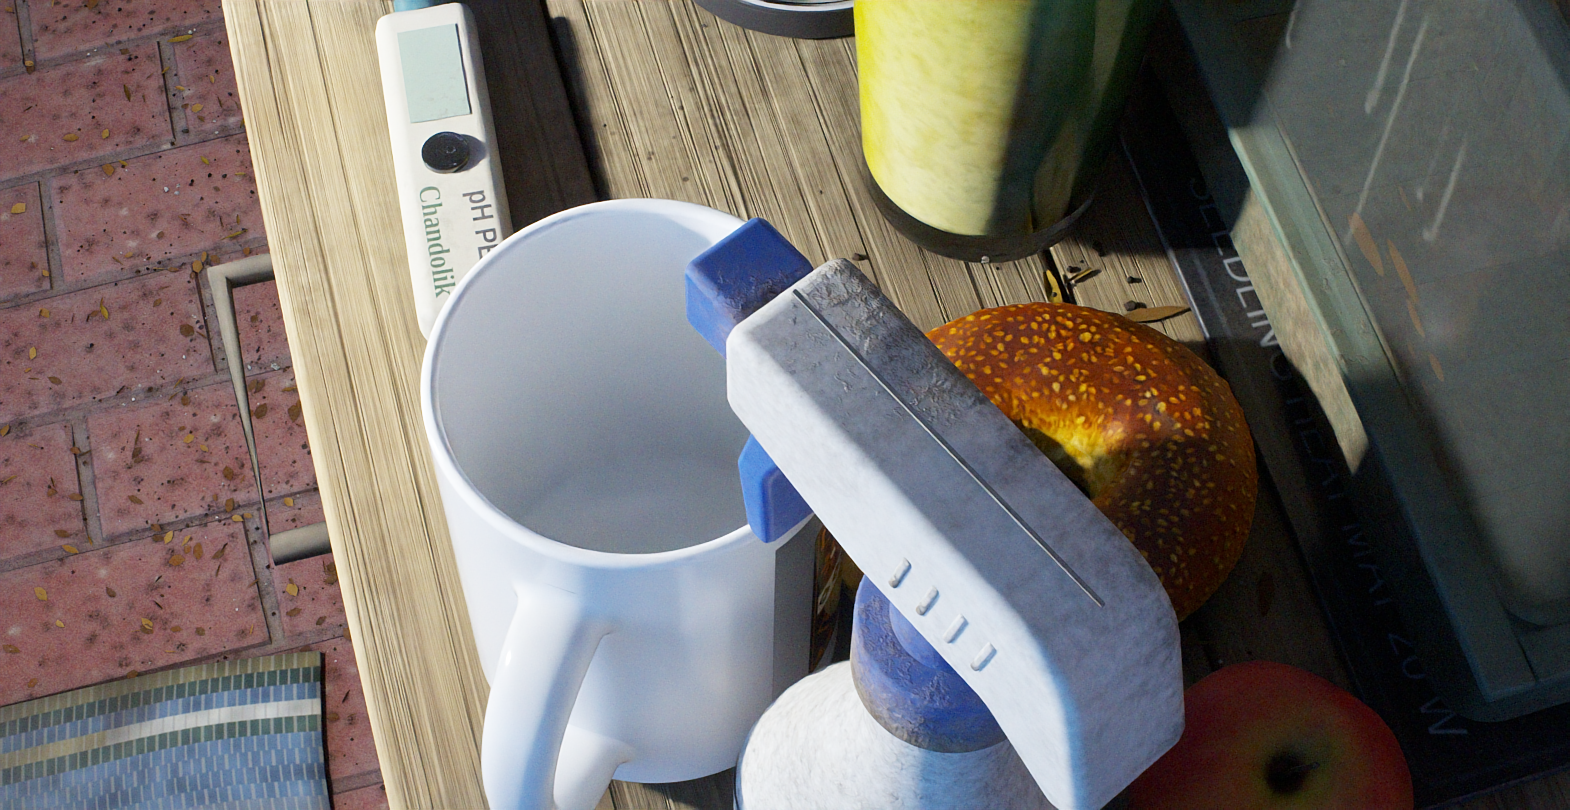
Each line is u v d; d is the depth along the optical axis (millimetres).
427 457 596
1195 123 629
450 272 604
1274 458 599
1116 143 650
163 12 1787
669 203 489
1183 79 630
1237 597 584
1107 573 337
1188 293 623
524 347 514
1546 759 560
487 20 665
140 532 1571
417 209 614
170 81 1757
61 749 1481
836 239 632
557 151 643
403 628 573
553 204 635
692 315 369
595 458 570
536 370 525
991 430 346
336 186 636
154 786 1472
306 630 1539
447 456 459
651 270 508
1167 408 572
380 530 586
